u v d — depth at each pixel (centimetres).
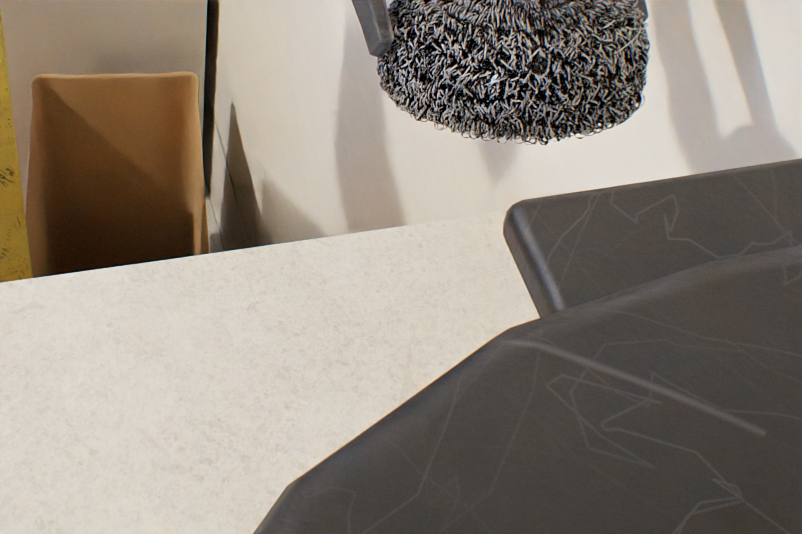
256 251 55.3
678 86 47.6
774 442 10.7
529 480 10.3
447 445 10.5
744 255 12.4
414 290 54.5
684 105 47.3
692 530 10.1
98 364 50.4
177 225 155.7
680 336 11.5
